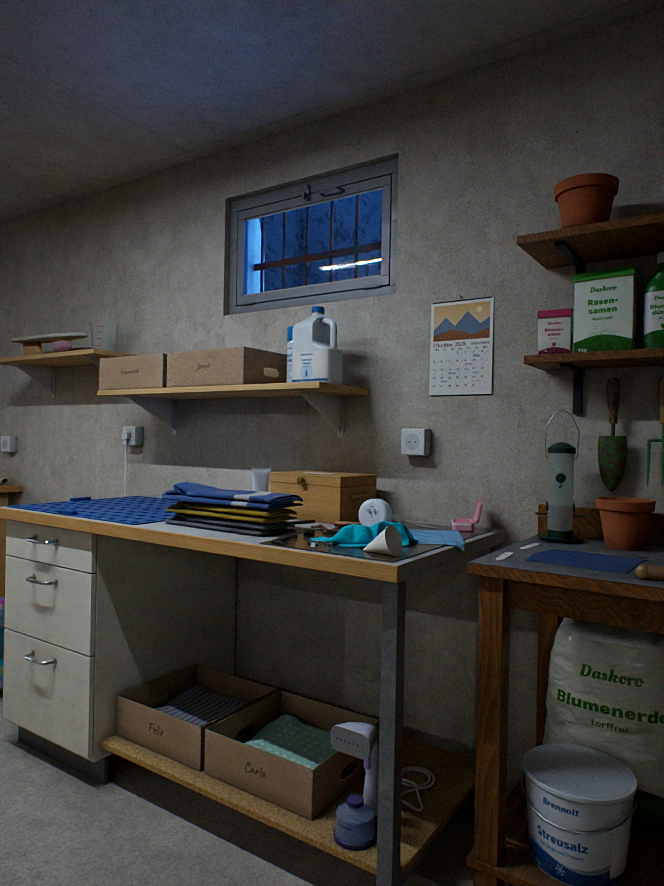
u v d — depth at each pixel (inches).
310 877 63.27
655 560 56.86
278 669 94.31
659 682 57.79
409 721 82.12
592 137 70.10
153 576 84.96
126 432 109.91
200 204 104.26
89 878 62.49
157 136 97.12
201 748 71.73
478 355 77.07
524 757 56.84
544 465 72.74
